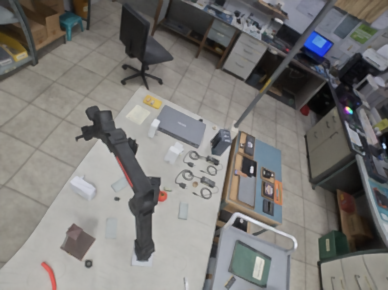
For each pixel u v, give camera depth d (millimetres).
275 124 3362
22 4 2290
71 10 3074
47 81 2246
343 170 2573
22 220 1466
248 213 1325
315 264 2168
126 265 933
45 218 910
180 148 1373
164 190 1207
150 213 756
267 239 2143
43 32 2263
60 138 1947
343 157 2431
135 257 951
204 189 1307
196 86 3172
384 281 1607
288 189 2653
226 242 1124
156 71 3026
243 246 1122
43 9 2386
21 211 1494
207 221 1196
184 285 970
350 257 1844
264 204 1328
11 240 1385
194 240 1110
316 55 3614
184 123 1522
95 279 854
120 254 950
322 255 2200
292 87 4083
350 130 2542
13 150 1713
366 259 1727
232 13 3313
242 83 3709
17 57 2081
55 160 1816
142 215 729
